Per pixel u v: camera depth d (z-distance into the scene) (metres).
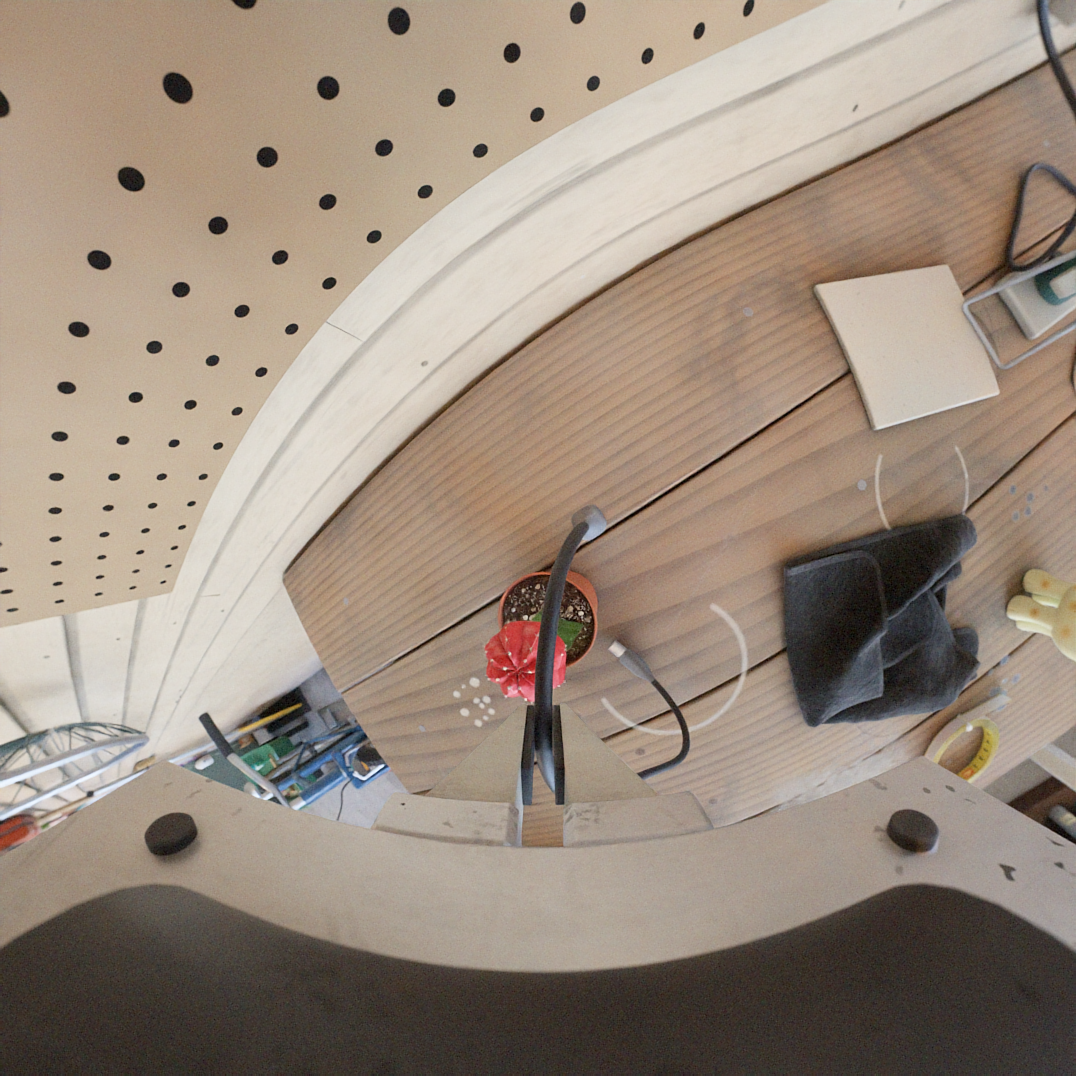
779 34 0.072
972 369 0.161
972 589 0.183
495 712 0.314
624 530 0.268
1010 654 0.171
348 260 0.104
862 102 0.113
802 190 0.189
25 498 0.064
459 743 0.330
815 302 0.206
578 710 0.291
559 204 0.160
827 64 0.090
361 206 0.085
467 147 0.083
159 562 0.163
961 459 0.180
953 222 0.147
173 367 0.086
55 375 0.052
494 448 0.290
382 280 0.150
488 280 0.196
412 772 0.356
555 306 0.257
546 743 0.090
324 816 1.906
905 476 0.200
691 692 0.264
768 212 0.203
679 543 0.258
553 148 0.117
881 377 0.191
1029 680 0.162
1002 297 0.143
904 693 0.192
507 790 0.057
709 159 0.151
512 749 0.073
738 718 0.254
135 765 0.823
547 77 0.065
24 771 0.100
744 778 0.254
